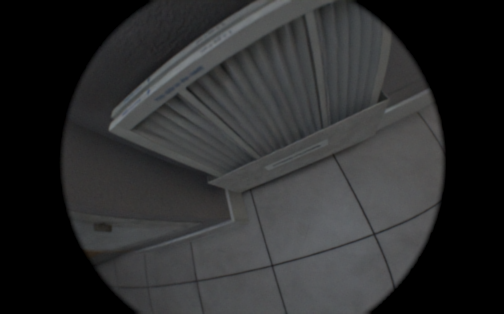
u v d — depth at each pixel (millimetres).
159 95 231
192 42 242
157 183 436
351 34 234
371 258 552
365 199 628
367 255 561
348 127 437
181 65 213
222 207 672
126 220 363
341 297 546
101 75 234
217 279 766
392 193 592
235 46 202
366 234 587
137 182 382
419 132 607
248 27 185
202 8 204
